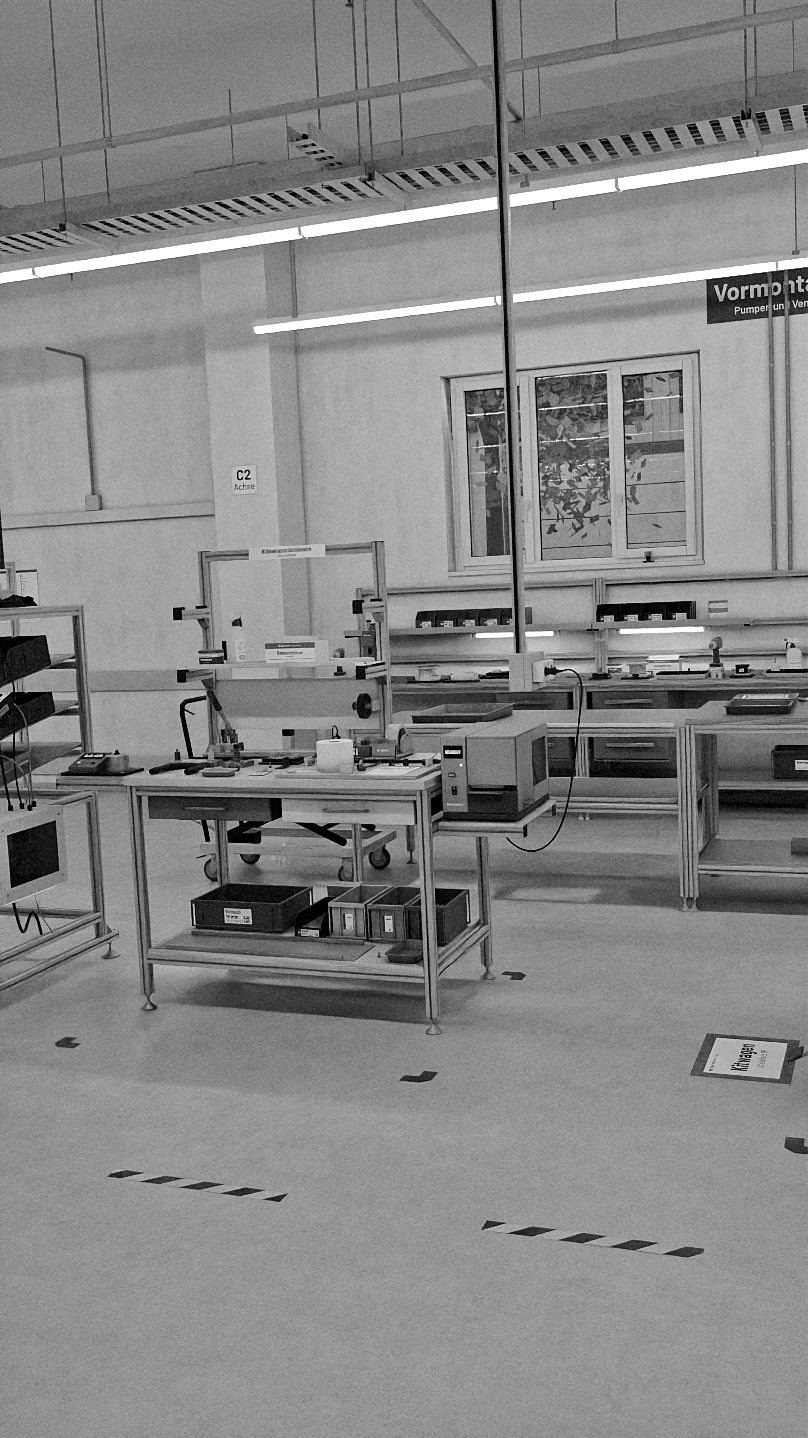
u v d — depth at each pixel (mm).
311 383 9543
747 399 8489
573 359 8855
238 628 5270
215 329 9270
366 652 9632
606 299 8732
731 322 8470
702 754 6725
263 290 9108
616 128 5065
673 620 8497
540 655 5035
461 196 5732
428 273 9141
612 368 8874
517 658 4923
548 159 5352
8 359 10431
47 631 10594
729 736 8775
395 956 4628
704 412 8593
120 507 10224
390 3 6644
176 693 10237
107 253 6377
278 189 5583
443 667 9434
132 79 7474
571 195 5582
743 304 8427
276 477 9243
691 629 8505
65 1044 4658
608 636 8978
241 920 5157
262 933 5117
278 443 9276
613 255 8684
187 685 10171
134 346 10020
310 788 4650
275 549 5295
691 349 8577
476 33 7059
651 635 8882
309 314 8123
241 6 6600
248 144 8659
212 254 9213
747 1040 4389
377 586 5162
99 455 10237
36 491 10479
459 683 8583
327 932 5036
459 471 9334
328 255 9385
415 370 9255
